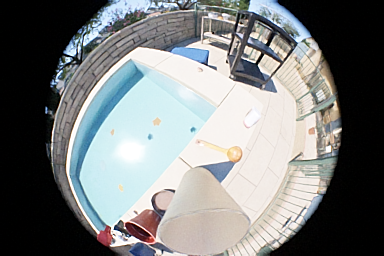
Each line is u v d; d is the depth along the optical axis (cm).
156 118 51.9
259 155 83.0
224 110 43.3
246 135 39.2
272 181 70.0
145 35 90.2
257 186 71.1
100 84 58.7
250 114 35.4
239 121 41.5
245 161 82.2
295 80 143.6
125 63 68.3
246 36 43.9
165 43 140.9
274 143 85.9
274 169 75.1
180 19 99.7
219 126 40.9
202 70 51.5
